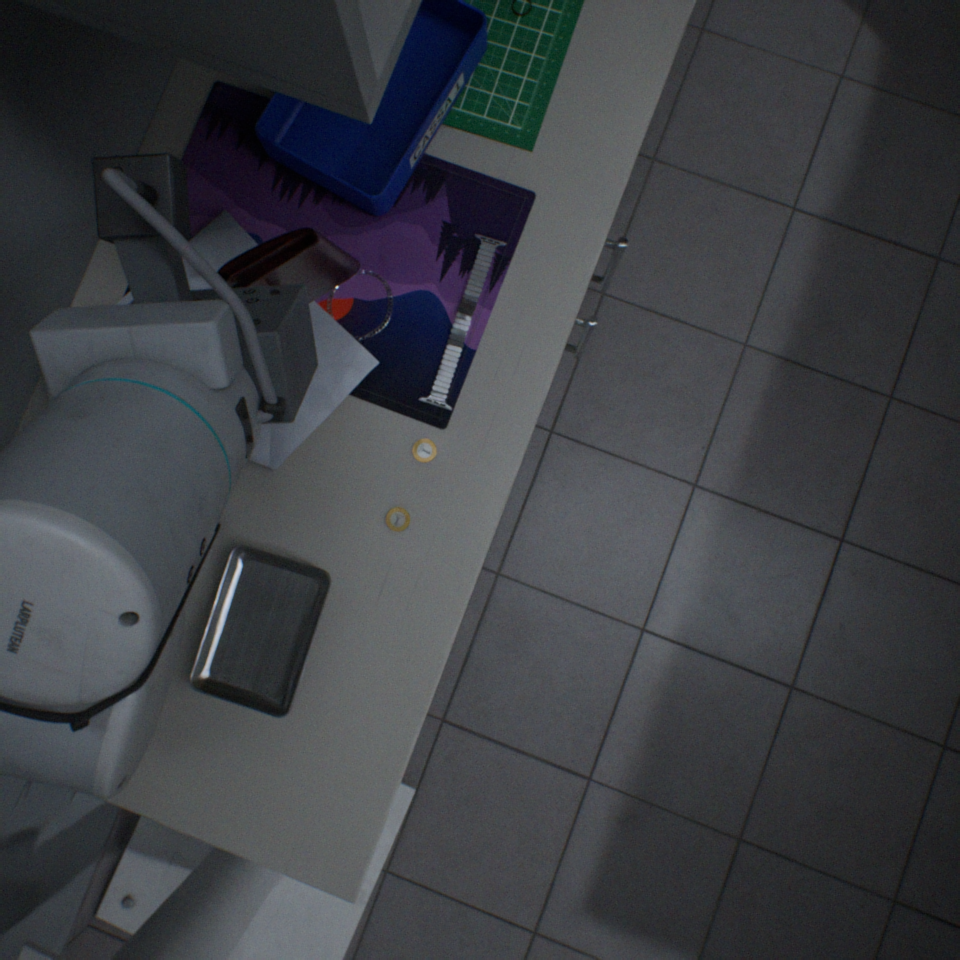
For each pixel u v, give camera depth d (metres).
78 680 0.349
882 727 1.663
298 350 0.556
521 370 0.841
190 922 1.221
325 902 1.652
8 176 0.710
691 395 1.738
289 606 0.822
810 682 1.676
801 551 1.701
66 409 0.388
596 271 1.769
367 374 0.843
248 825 0.807
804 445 1.721
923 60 1.791
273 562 0.825
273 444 0.837
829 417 1.725
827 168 1.775
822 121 1.785
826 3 1.810
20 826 1.210
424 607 0.822
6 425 0.834
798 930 1.632
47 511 0.321
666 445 1.729
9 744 0.391
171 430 0.398
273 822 0.807
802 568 1.698
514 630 1.703
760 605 1.693
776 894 1.640
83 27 0.732
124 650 0.342
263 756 0.813
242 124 0.872
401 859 1.668
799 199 1.770
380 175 0.858
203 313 0.439
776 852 1.648
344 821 0.805
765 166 1.780
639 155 1.792
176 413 0.409
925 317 1.738
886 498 1.705
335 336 0.844
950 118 1.777
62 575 0.323
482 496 0.830
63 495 0.331
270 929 1.651
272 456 0.837
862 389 1.728
